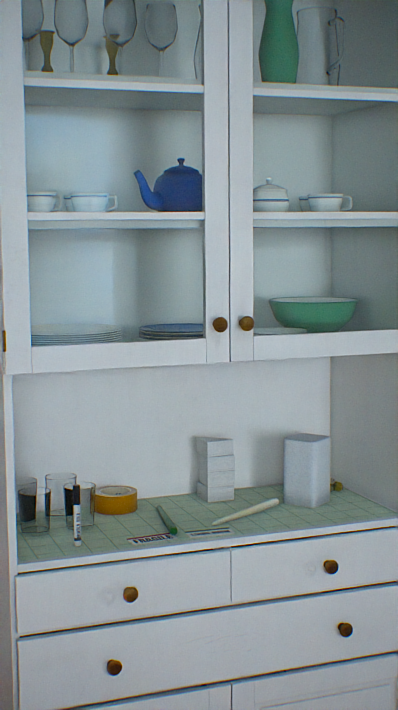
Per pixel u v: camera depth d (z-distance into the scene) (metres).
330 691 2.457
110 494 2.617
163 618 2.280
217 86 2.181
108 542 2.310
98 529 2.412
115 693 2.251
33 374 2.556
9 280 2.069
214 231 2.214
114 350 2.164
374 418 2.634
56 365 2.123
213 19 2.161
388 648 2.493
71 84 2.073
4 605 2.238
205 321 2.234
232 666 2.346
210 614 2.312
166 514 2.472
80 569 2.192
